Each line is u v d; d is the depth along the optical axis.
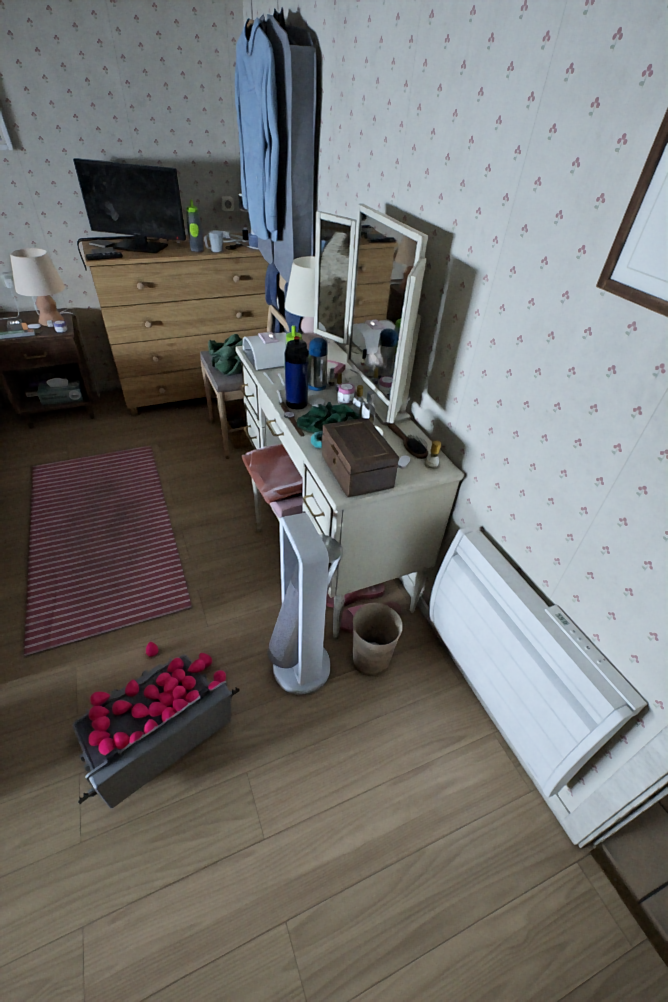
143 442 2.838
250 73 2.031
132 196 2.469
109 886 1.327
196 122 2.578
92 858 1.370
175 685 1.644
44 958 1.223
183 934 1.263
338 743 1.625
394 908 1.319
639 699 1.106
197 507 2.448
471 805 1.509
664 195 0.834
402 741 1.640
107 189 2.468
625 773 1.199
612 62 0.876
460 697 1.765
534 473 1.264
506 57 1.074
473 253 1.293
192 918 1.286
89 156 2.499
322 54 1.791
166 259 2.532
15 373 2.918
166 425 2.981
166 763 1.451
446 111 1.274
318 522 1.623
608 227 0.943
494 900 1.343
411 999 1.197
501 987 1.221
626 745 1.191
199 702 1.374
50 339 2.586
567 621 1.253
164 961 1.226
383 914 1.309
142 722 1.594
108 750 1.487
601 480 1.082
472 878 1.376
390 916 1.307
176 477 2.615
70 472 2.597
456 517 1.646
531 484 1.283
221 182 2.782
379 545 1.609
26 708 1.667
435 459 1.518
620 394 0.994
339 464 1.415
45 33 2.197
